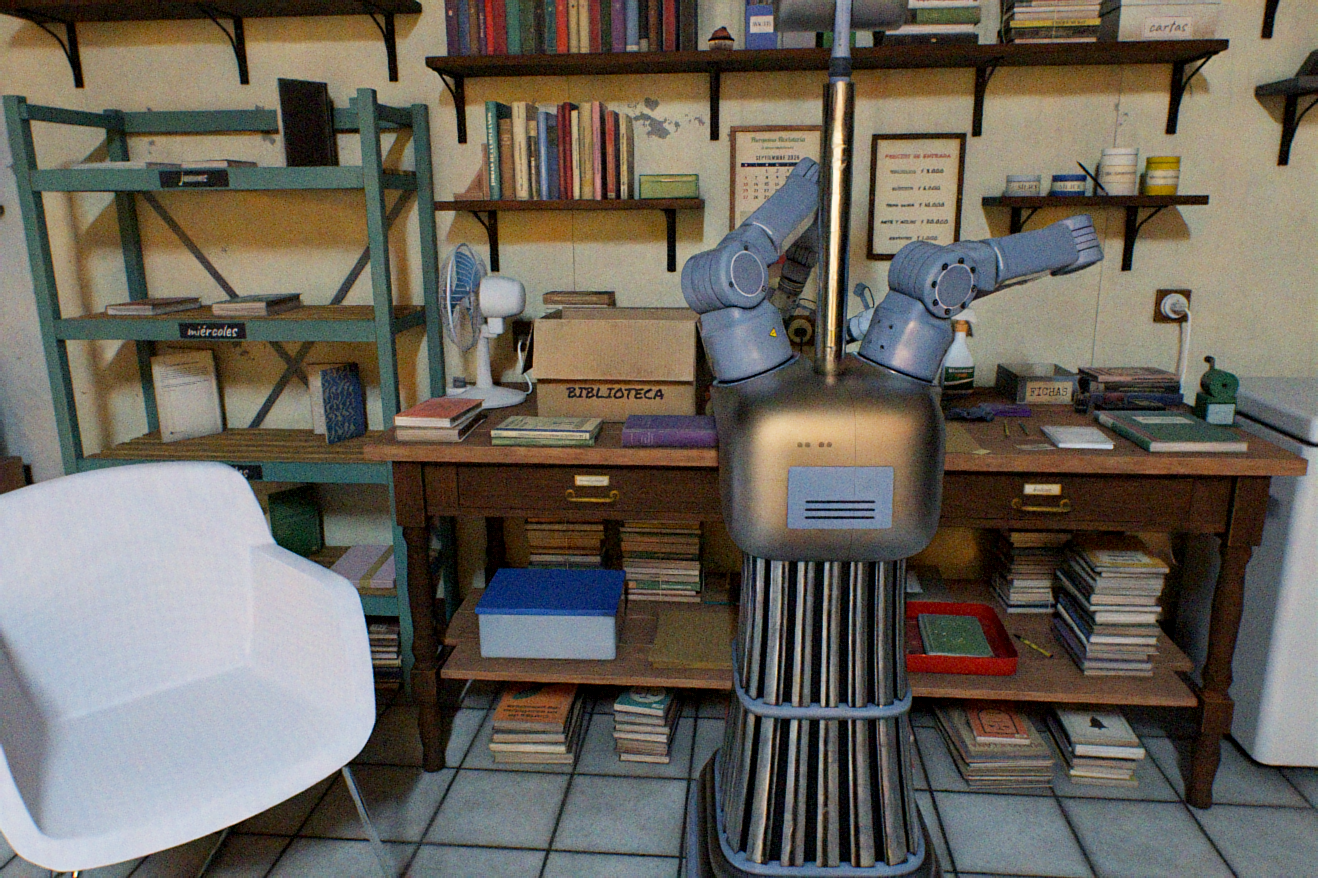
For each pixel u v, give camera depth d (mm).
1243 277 2570
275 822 2143
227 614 1903
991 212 2588
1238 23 2424
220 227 2794
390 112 2474
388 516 2969
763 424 1483
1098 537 2338
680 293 2718
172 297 2859
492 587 2419
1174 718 2541
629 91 2598
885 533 1511
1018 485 2031
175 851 2049
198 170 2338
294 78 2671
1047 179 2555
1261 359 2617
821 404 1482
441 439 2122
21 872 1988
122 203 2761
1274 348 2607
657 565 2639
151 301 2635
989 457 1979
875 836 1653
